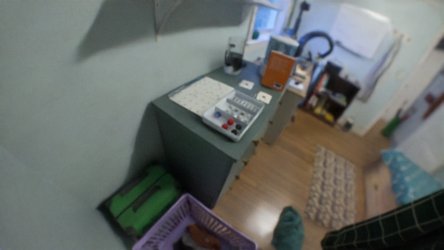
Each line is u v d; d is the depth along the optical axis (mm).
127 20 359
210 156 552
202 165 644
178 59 636
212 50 809
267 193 1213
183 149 678
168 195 652
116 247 440
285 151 1590
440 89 1012
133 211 557
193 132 508
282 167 1429
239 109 618
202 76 796
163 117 627
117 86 452
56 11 196
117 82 444
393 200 768
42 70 229
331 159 1544
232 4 714
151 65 532
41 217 200
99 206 596
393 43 1106
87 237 323
